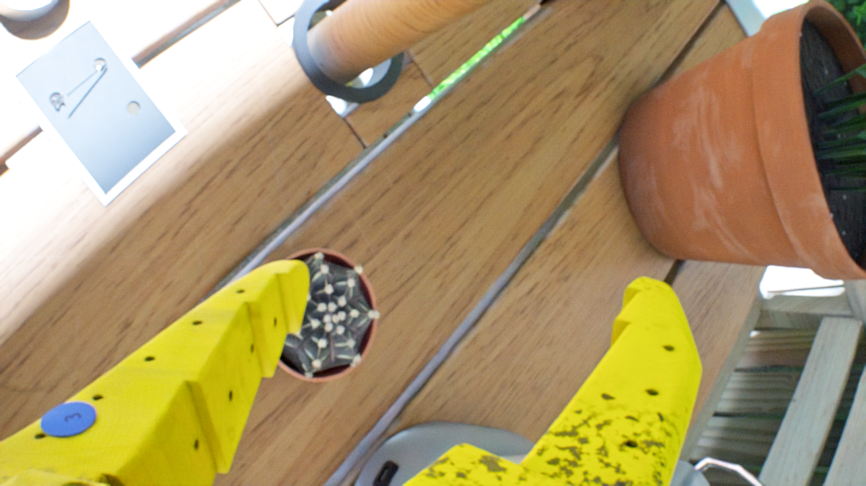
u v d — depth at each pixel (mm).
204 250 315
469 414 394
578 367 450
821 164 407
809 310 1080
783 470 874
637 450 71
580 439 73
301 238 345
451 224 402
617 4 525
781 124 363
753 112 386
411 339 377
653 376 83
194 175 316
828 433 896
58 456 67
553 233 451
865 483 779
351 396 351
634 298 101
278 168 343
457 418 389
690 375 84
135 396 80
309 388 338
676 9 578
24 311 261
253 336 103
